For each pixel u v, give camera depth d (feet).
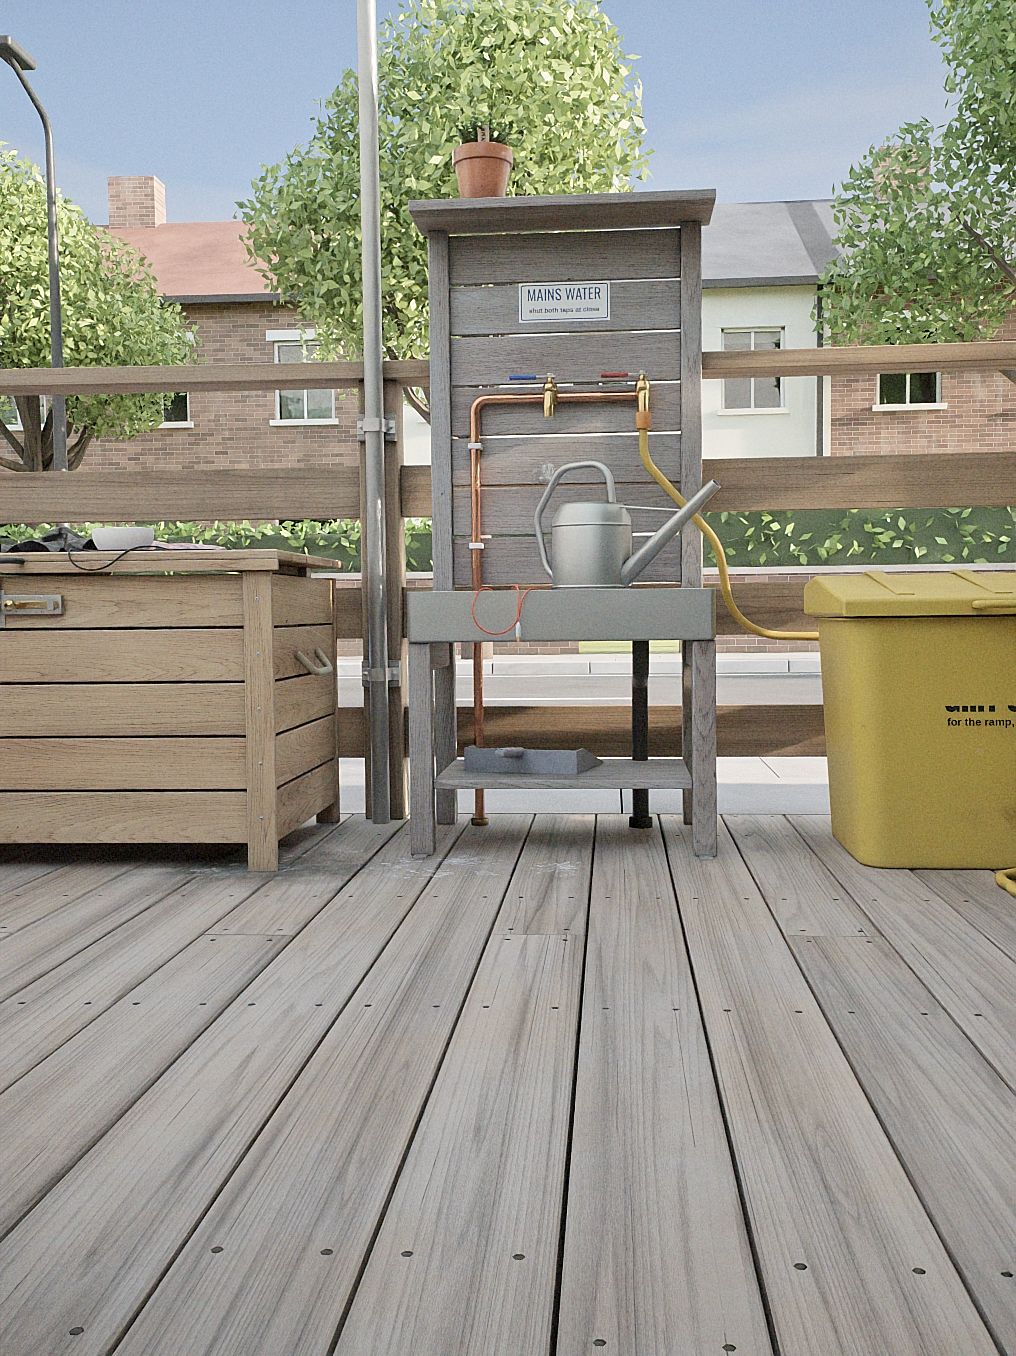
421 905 7.066
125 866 8.277
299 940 6.349
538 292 9.537
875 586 8.200
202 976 5.746
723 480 9.772
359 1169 3.745
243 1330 2.927
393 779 9.964
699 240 9.382
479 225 9.426
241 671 8.044
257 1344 2.871
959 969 5.727
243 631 8.032
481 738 9.644
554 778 8.517
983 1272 3.146
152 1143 3.953
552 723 9.959
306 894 7.375
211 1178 3.703
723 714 9.852
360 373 9.776
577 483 9.589
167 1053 4.751
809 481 9.722
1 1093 4.434
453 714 9.684
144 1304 3.096
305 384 10.004
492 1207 3.496
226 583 8.026
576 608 8.313
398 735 9.946
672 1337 2.874
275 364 9.824
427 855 8.472
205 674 8.063
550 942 6.245
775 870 7.899
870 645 7.784
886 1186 3.607
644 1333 2.890
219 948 6.220
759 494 9.756
